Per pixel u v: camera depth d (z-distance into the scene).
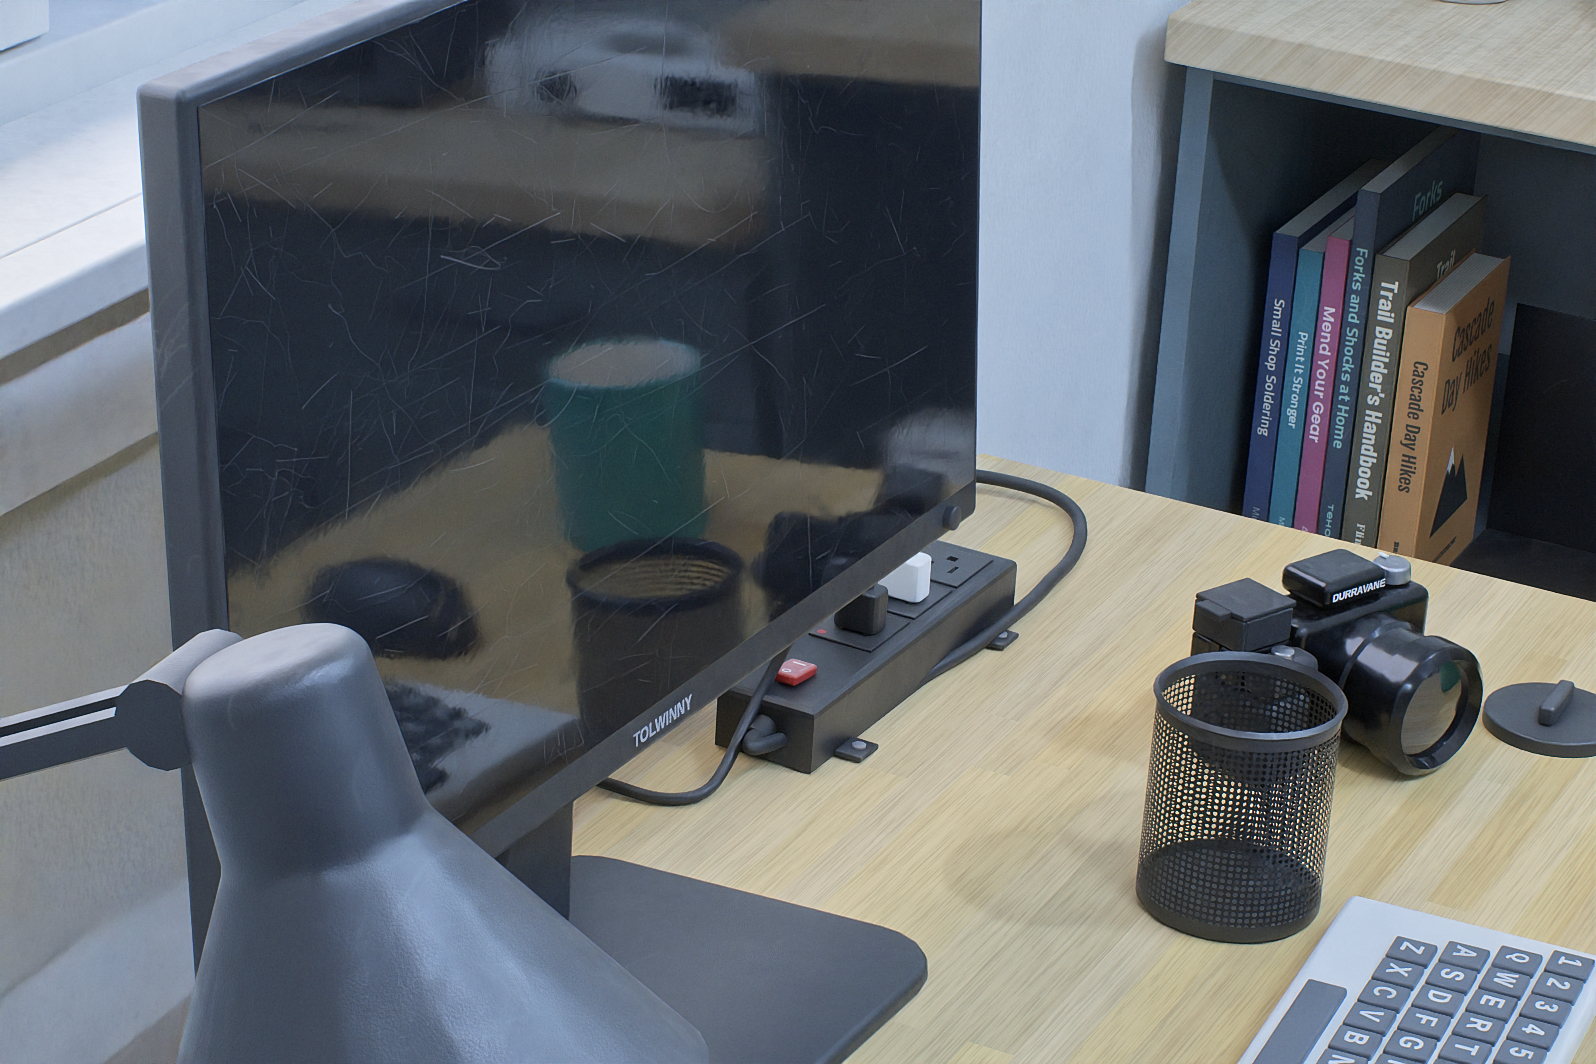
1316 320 2.583
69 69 1.603
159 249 1.234
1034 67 2.286
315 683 0.872
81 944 1.592
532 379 1.416
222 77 1.227
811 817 1.780
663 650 1.537
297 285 1.279
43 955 1.569
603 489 1.474
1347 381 2.585
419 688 1.387
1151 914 1.716
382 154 1.308
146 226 1.234
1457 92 2.335
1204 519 2.111
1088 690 1.914
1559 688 1.905
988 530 2.082
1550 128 2.317
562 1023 0.883
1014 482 2.116
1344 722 1.846
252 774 0.873
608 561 1.487
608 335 1.458
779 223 1.558
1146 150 2.484
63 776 1.552
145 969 1.640
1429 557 2.640
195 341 1.240
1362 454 2.598
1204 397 2.576
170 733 0.888
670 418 1.509
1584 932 1.724
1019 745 1.857
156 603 1.583
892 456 1.683
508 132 1.373
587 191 1.427
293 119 1.261
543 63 1.385
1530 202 3.016
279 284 1.270
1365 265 2.552
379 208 1.312
